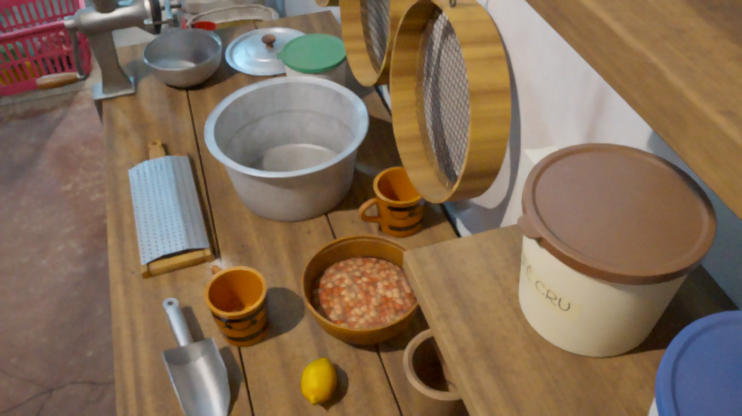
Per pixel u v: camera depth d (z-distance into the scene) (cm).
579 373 50.5
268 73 150.4
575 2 24.5
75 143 263.4
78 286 211.8
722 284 56.2
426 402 81.4
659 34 22.1
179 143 134.6
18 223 232.3
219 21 233.8
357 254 106.0
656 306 46.8
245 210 120.7
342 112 124.3
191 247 110.8
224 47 160.2
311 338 101.0
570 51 71.3
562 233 45.5
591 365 51.0
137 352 99.7
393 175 115.1
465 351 52.1
